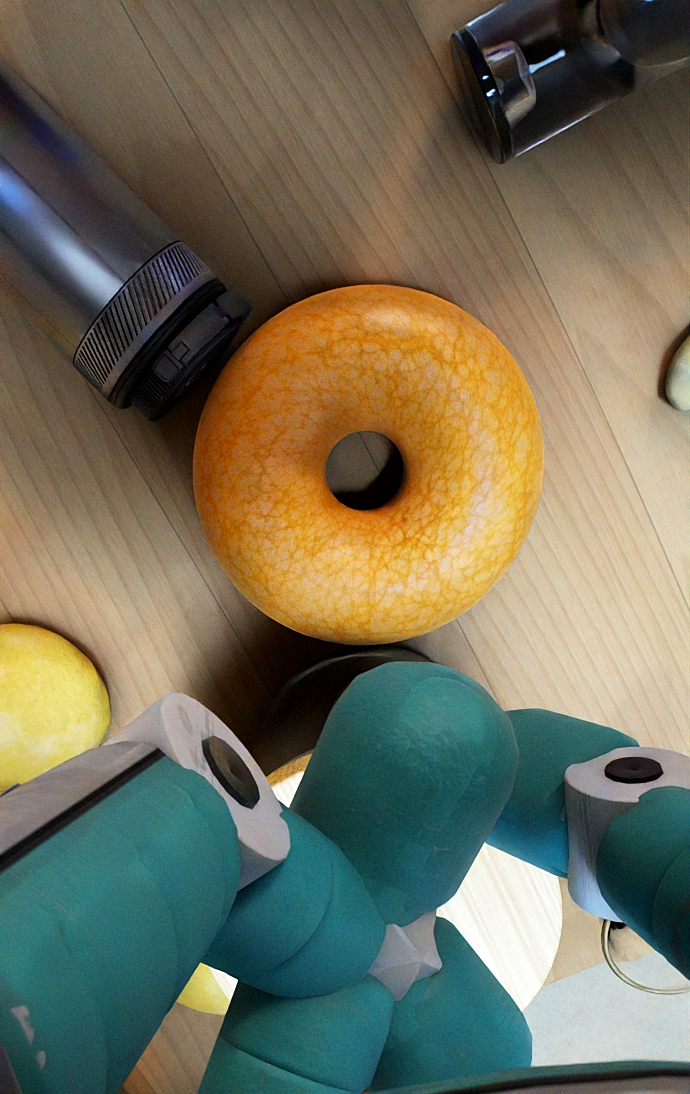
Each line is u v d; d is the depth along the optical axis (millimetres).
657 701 283
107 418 280
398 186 242
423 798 76
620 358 248
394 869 79
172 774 60
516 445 227
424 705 76
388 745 76
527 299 247
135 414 278
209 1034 363
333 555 246
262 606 259
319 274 254
